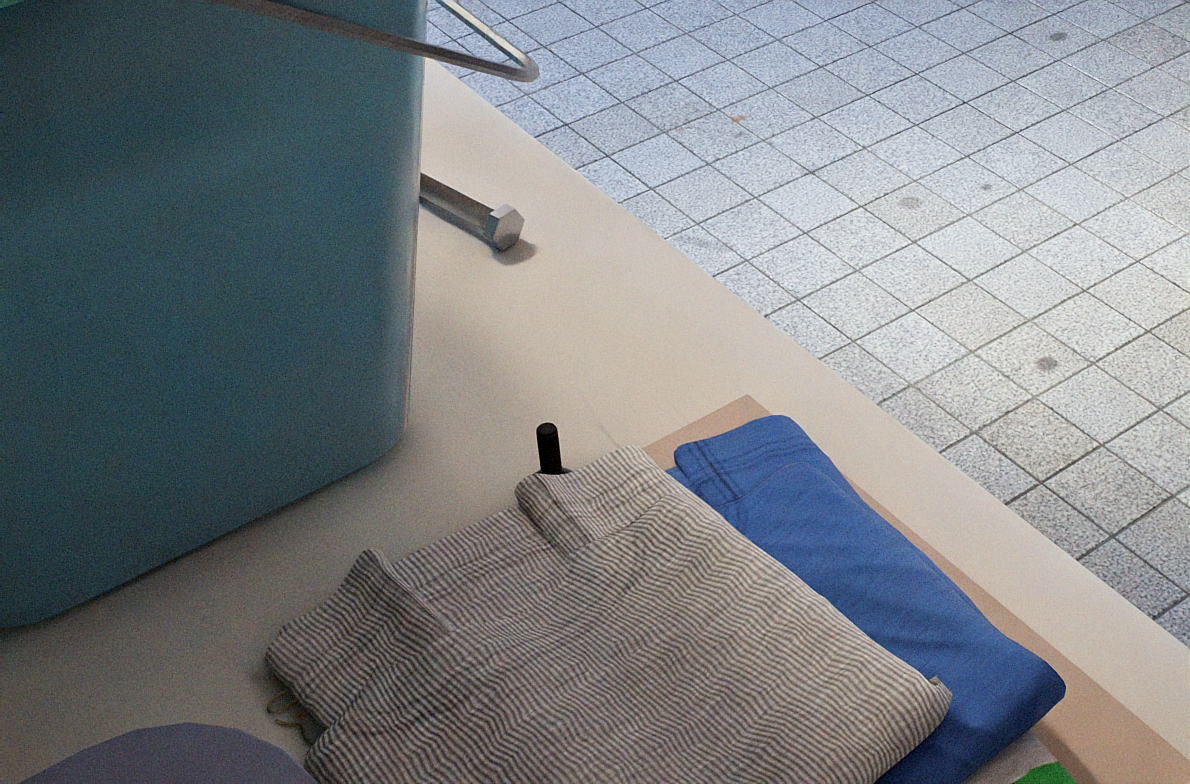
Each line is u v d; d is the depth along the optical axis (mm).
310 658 523
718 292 677
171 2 424
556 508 564
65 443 497
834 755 455
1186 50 2568
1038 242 2192
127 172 448
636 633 507
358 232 518
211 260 487
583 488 579
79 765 358
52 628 544
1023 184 2294
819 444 608
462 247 701
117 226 458
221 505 558
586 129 2408
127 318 481
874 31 2619
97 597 554
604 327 660
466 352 649
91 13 411
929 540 571
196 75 443
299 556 567
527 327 660
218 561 566
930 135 2390
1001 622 541
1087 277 2134
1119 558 1763
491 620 526
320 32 459
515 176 741
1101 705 516
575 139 2388
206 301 496
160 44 430
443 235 708
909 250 2181
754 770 455
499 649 501
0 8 396
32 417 482
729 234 2210
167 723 514
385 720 493
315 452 572
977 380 1982
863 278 2135
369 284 535
